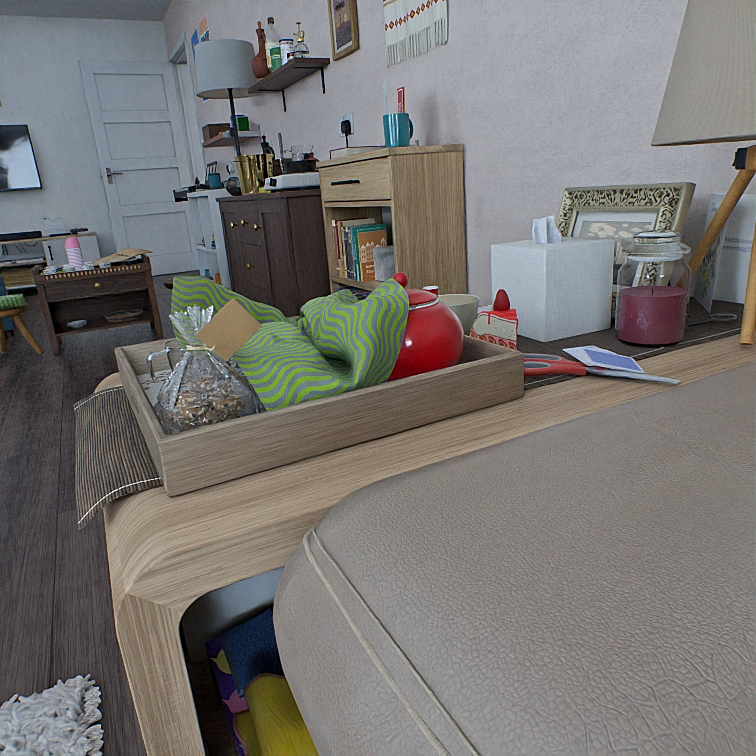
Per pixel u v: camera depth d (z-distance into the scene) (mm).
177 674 494
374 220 2325
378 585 205
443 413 679
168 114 5846
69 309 3351
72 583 1192
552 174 1571
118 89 5608
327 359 758
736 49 765
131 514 546
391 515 231
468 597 182
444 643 173
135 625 467
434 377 661
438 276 1954
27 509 1505
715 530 198
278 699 670
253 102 3728
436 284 1958
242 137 3767
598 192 1111
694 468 238
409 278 1908
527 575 186
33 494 1583
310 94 2900
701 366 793
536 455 263
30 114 5483
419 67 2022
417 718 164
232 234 3231
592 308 981
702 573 179
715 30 787
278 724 641
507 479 245
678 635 159
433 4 1858
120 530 537
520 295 990
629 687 146
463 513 224
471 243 1957
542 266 925
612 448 262
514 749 143
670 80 881
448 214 1914
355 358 640
